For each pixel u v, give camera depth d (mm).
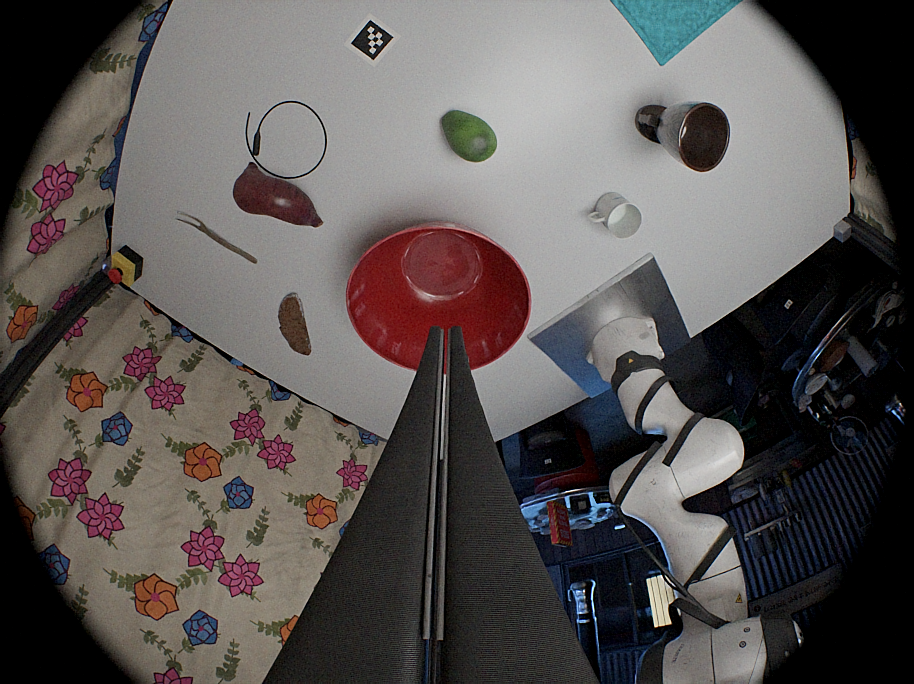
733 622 201
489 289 586
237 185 406
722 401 2394
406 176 469
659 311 620
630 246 537
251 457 712
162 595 367
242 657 400
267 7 257
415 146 435
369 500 65
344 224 528
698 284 582
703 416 429
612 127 391
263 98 360
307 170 455
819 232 430
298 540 663
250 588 517
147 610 325
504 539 58
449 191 487
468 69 350
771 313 978
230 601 464
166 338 669
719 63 274
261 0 247
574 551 3007
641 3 241
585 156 431
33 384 331
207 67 304
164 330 668
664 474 416
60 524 277
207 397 698
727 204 445
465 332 607
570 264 575
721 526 317
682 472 398
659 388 505
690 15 232
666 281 585
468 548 57
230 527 575
